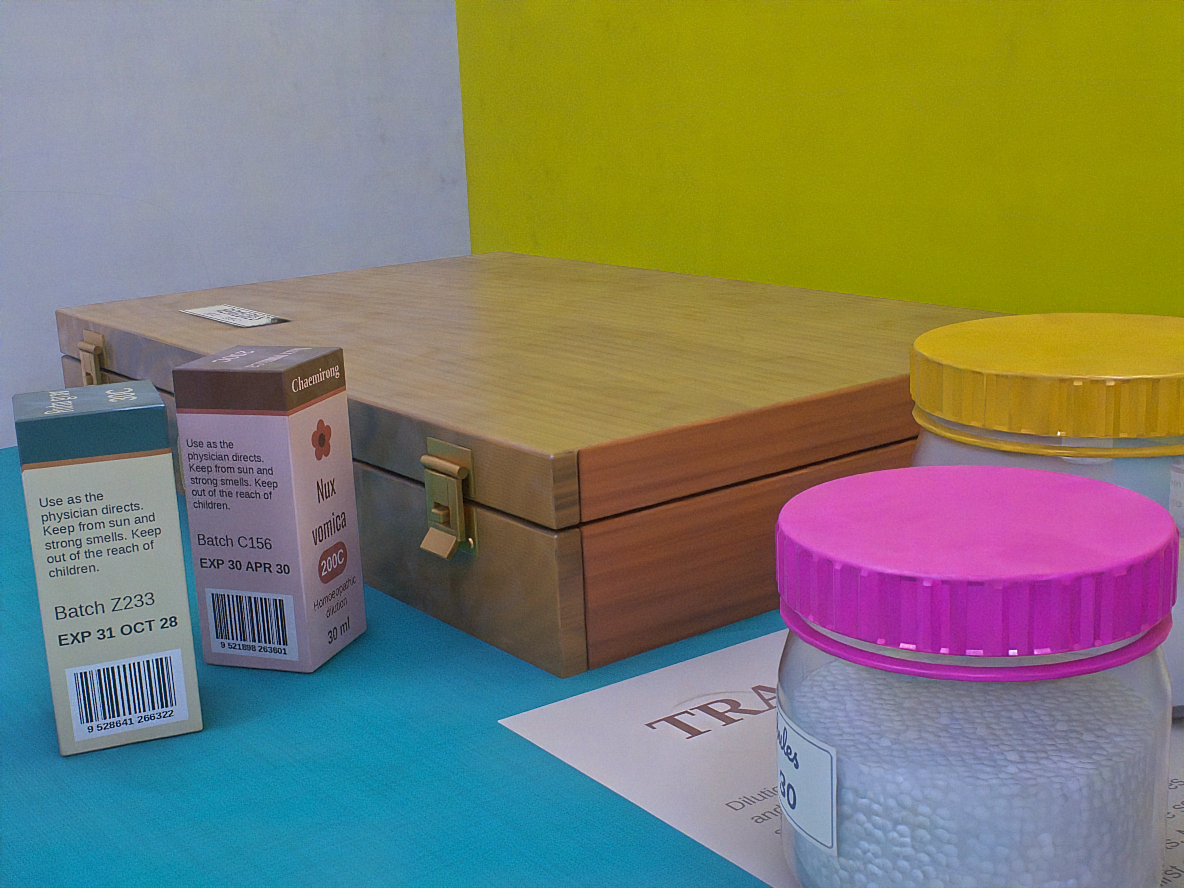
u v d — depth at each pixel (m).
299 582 0.464
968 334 0.448
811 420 0.504
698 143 0.928
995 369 0.399
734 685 0.448
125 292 1.000
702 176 0.931
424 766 0.406
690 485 0.477
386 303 0.743
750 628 0.493
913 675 0.296
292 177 1.056
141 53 0.980
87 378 0.736
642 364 0.566
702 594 0.488
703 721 0.425
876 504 0.334
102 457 0.408
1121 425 0.388
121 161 0.984
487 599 0.486
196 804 0.391
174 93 0.998
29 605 0.547
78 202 0.972
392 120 1.095
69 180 0.967
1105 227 0.714
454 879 0.349
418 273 0.846
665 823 0.370
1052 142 0.729
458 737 0.423
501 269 0.847
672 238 0.963
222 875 0.356
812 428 0.505
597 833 0.367
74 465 0.406
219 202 1.028
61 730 0.419
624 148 0.985
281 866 0.359
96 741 0.423
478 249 1.144
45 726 0.442
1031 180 0.742
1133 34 0.685
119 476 0.410
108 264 0.990
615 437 0.459
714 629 0.493
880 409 0.523
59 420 0.402
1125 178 0.701
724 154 0.912
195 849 0.368
